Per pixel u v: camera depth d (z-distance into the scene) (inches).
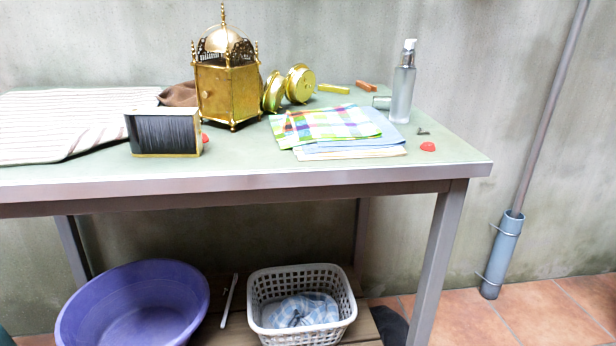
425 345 27.42
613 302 49.83
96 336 32.43
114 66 31.30
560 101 40.38
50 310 41.38
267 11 31.39
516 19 35.39
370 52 34.44
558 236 49.97
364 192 20.35
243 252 42.29
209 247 41.19
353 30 33.29
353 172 18.87
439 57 35.80
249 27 31.71
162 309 36.02
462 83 37.44
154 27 30.49
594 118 42.18
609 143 44.20
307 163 18.85
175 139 18.56
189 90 26.81
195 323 29.51
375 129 21.42
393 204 42.84
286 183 18.50
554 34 36.74
